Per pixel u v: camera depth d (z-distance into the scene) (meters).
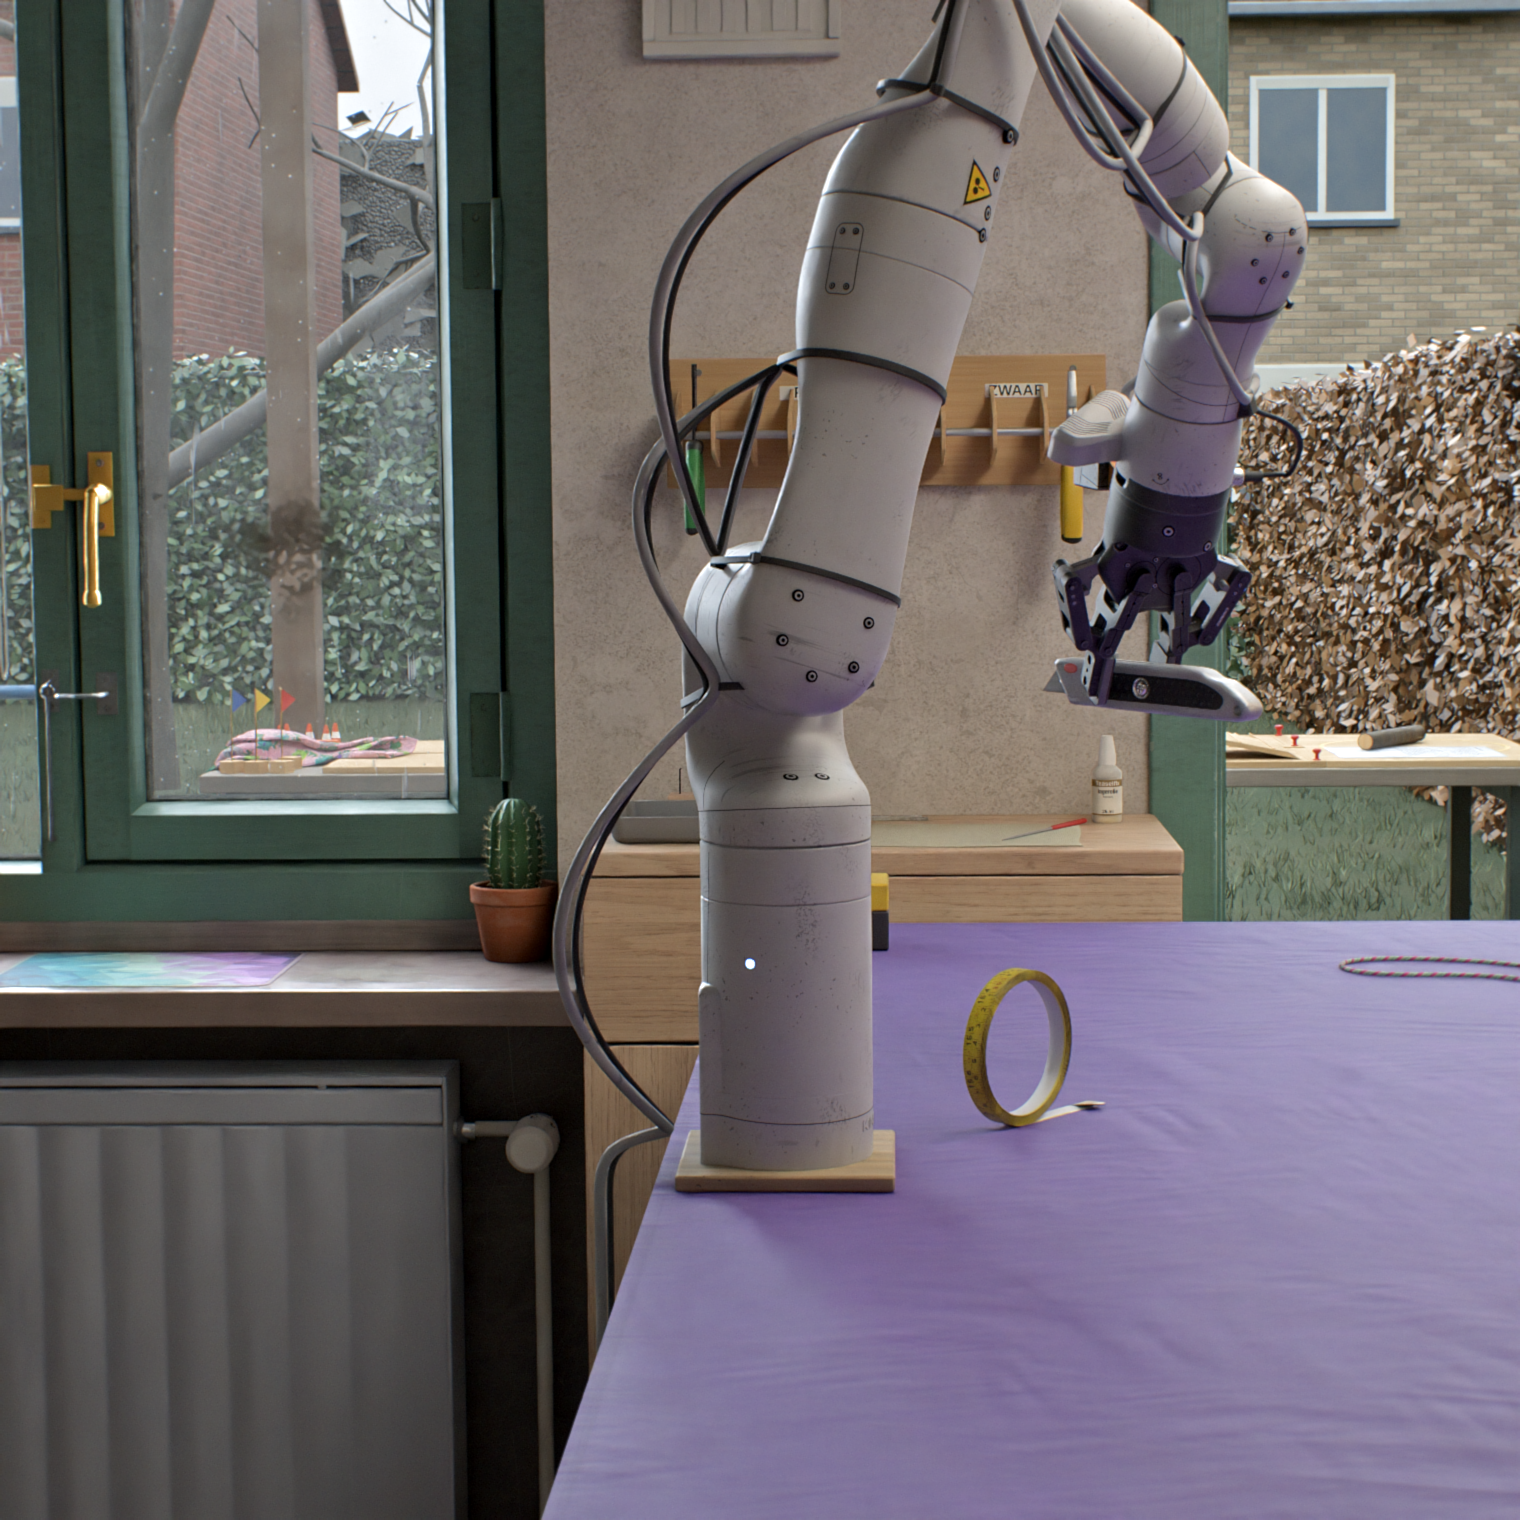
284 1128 2.911
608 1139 2.693
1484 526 10.286
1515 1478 1.117
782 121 2.901
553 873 3.089
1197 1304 1.359
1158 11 2.864
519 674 3.073
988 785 2.950
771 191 2.908
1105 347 2.908
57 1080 2.911
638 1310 1.358
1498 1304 1.354
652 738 2.959
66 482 3.085
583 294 2.924
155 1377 2.934
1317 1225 1.501
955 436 2.909
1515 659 10.011
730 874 1.589
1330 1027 2.047
